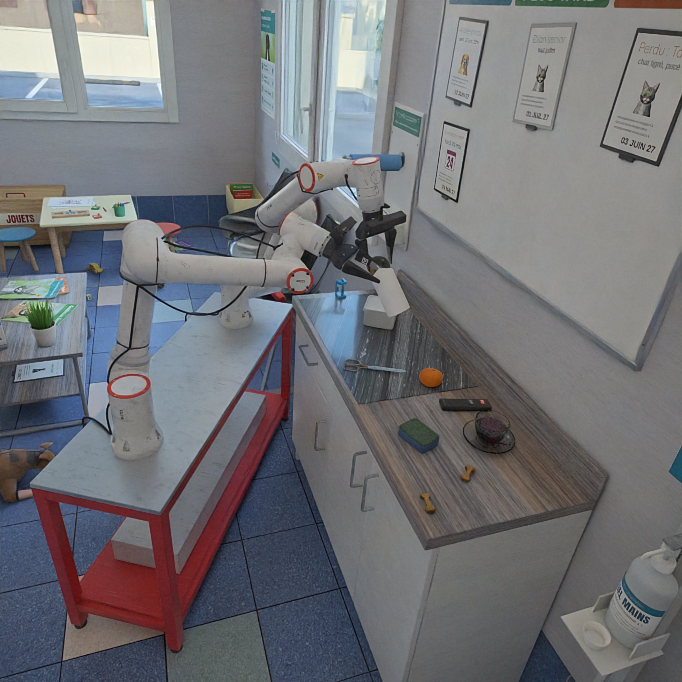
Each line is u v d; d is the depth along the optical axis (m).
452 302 1.903
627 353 1.194
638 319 1.157
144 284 1.502
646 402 1.174
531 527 1.291
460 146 1.727
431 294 2.044
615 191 1.180
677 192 1.044
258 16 4.276
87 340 3.337
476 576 1.324
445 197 1.844
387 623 1.538
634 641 1.053
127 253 1.400
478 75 1.605
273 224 1.890
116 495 1.475
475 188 1.679
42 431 2.623
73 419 2.712
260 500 2.352
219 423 1.788
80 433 1.672
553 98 1.322
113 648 1.779
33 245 4.508
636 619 1.030
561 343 1.404
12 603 1.885
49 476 1.516
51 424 2.669
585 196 1.261
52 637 1.796
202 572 1.881
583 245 1.283
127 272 1.488
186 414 1.784
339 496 1.868
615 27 1.139
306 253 3.114
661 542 1.177
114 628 1.835
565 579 1.488
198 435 1.702
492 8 1.513
